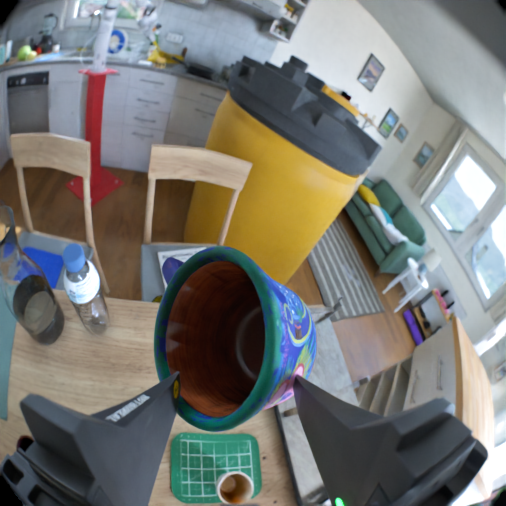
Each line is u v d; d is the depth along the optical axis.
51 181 1.205
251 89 0.766
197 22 1.345
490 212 1.625
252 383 0.157
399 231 2.674
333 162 0.845
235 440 0.334
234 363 0.169
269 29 1.329
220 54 1.636
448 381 0.586
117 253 1.225
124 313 0.391
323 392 0.086
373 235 2.587
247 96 0.798
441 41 0.885
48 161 0.480
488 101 0.894
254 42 1.613
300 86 0.692
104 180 1.497
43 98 0.879
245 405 0.077
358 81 2.059
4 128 0.757
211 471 0.277
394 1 0.897
